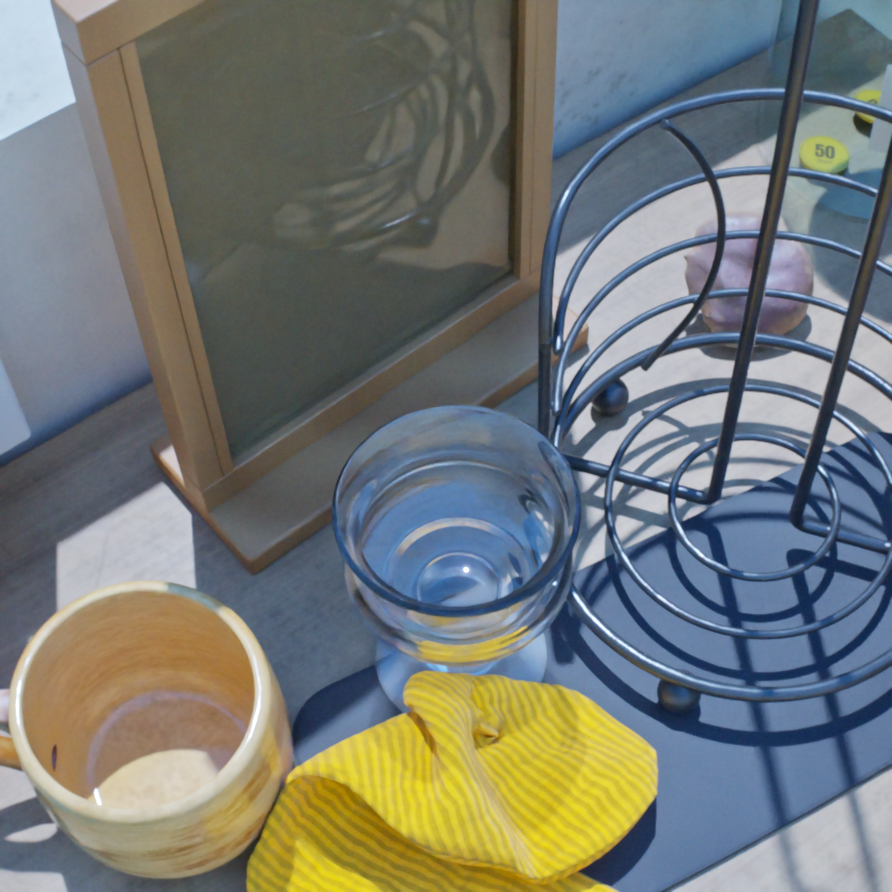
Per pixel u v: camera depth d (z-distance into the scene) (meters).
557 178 0.694
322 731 0.543
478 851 0.482
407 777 0.491
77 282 0.583
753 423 0.617
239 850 0.496
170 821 0.456
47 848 0.521
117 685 0.542
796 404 0.621
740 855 0.515
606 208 0.683
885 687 0.546
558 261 0.666
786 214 0.680
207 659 0.539
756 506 0.591
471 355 0.624
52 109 0.516
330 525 0.594
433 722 0.495
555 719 0.533
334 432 0.604
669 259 0.666
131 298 0.493
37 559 0.588
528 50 0.523
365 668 0.556
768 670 0.551
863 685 0.547
